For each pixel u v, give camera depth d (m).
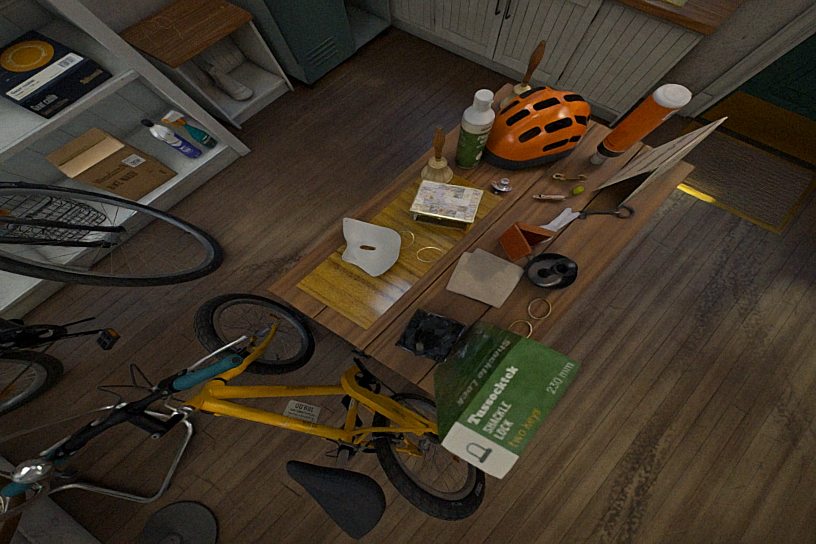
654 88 1.444
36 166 1.206
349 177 1.403
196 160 1.316
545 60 1.331
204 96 1.242
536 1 1.136
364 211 0.575
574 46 1.206
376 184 1.391
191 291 1.256
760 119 1.332
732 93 1.300
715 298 1.238
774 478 1.062
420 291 0.532
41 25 0.958
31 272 0.700
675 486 1.057
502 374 0.253
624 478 1.064
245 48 1.380
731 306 1.229
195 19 1.117
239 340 0.509
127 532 1.027
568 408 1.127
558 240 0.557
